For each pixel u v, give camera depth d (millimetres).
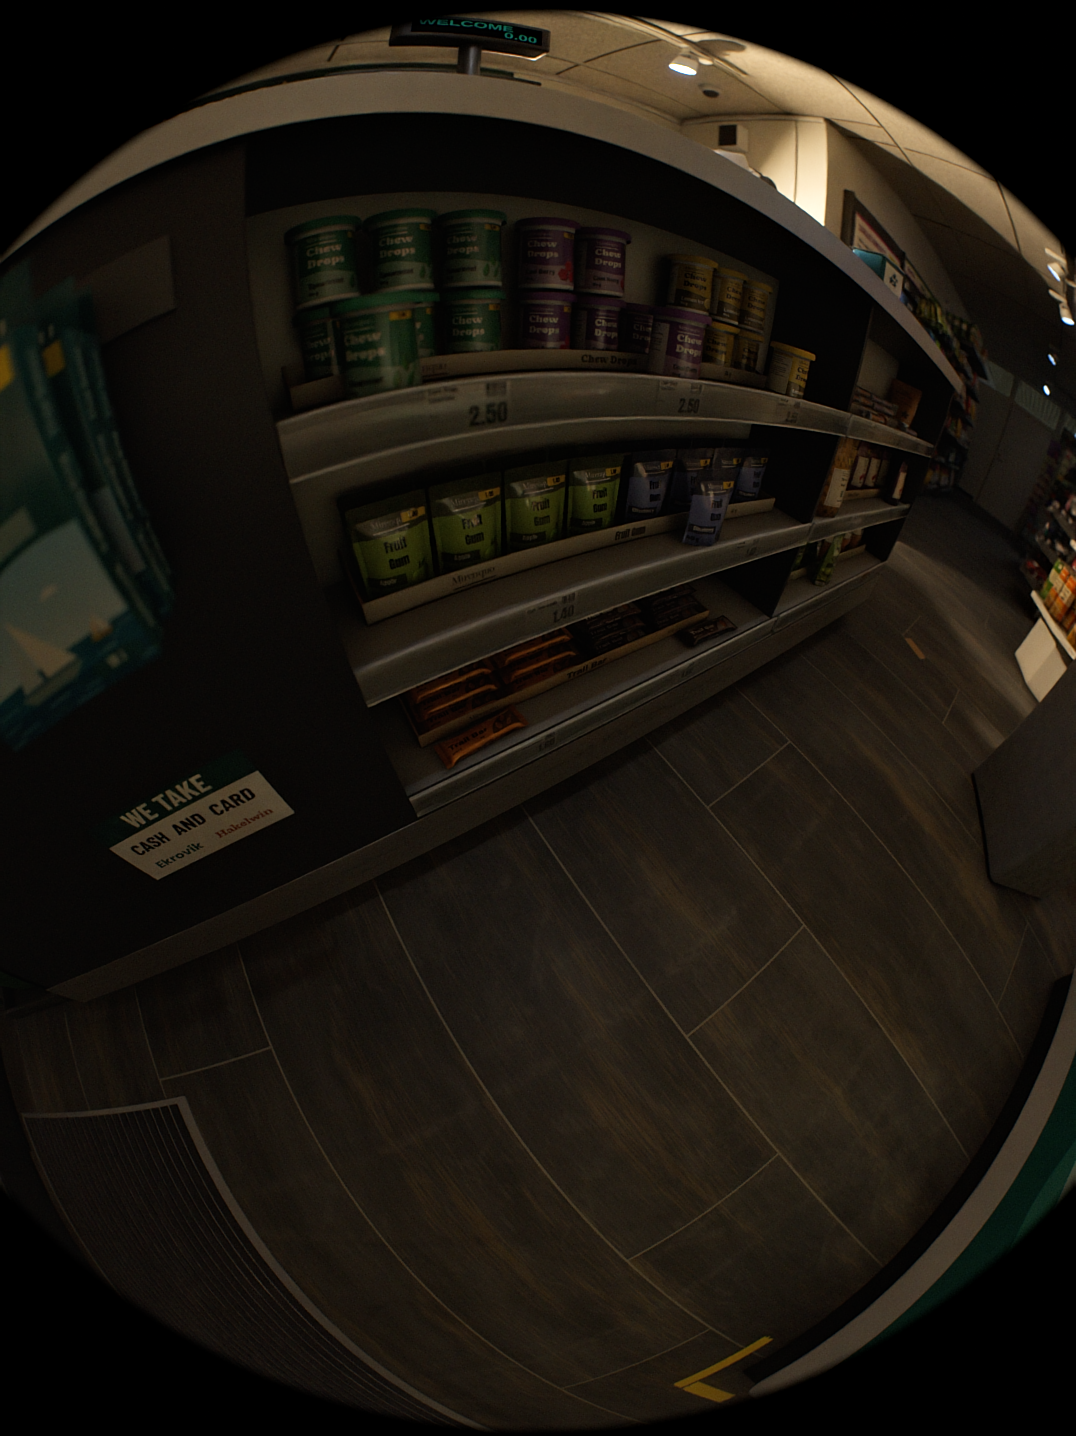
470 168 130
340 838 484
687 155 96
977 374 1959
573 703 617
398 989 583
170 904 375
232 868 404
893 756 875
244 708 292
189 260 71
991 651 1234
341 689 340
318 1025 528
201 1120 364
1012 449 2817
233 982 547
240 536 208
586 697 625
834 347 376
